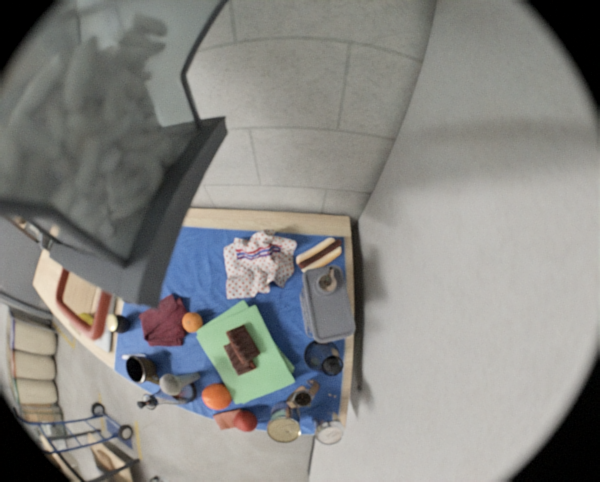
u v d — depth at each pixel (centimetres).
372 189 53.1
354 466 22.2
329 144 41.4
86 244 5.9
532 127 5.0
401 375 24.9
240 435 80.0
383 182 45.9
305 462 66.5
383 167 45.1
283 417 26.9
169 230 11.4
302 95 31.2
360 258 63.2
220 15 15.7
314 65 25.2
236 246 55.1
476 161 14.5
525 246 8.0
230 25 17.9
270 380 36.5
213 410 33.5
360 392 40.0
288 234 60.9
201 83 28.1
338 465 30.2
